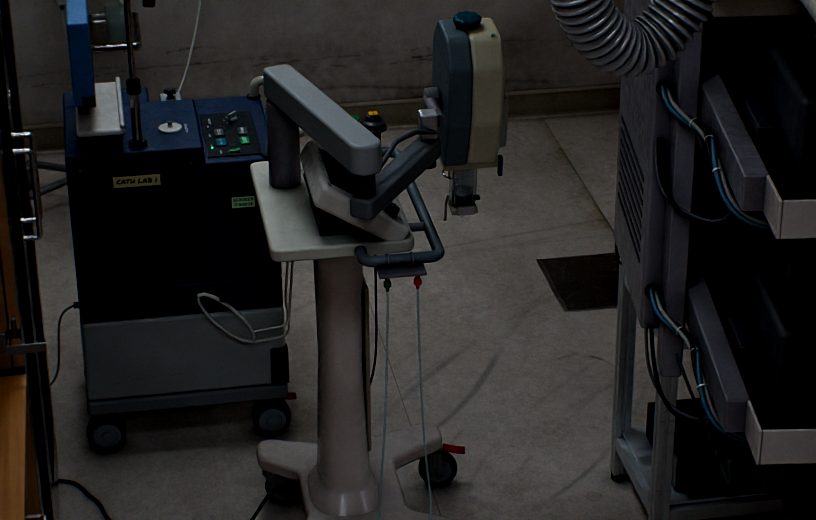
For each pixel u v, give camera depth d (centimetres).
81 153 468.5
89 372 494.2
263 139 487.5
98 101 476.3
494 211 644.4
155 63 684.4
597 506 484.8
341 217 400.6
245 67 691.1
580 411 526.8
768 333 291.7
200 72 688.9
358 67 698.8
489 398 533.3
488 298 587.5
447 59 413.5
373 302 585.4
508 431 517.5
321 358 441.0
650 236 323.4
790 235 266.6
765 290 296.5
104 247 479.2
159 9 675.7
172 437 515.5
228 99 512.5
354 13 689.3
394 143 400.3
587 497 488.5
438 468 489.4
